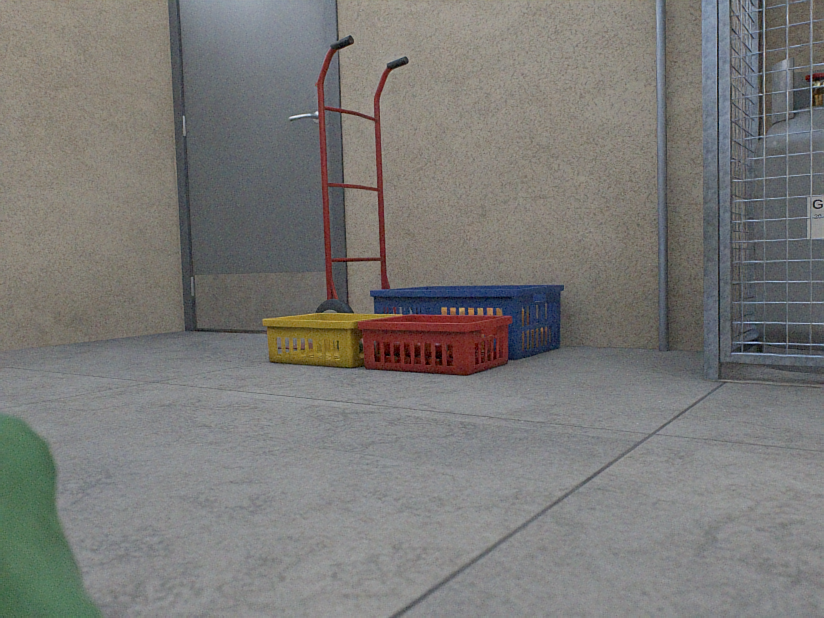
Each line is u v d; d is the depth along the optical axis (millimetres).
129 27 3686
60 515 981
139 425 1544
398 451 1261
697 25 2398
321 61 3296
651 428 1371
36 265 3307
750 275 2328
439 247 3017
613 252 2609
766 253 1961
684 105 2439
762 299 1985
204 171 3784
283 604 701
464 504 974
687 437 1300
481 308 2574
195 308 3900
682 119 2445
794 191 1878
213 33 3675
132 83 3703
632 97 2533
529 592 710
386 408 1643
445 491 1032
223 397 1851
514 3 2754
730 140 1801
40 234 3321
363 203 3222
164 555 831
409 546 835
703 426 1374
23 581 371
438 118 2976
